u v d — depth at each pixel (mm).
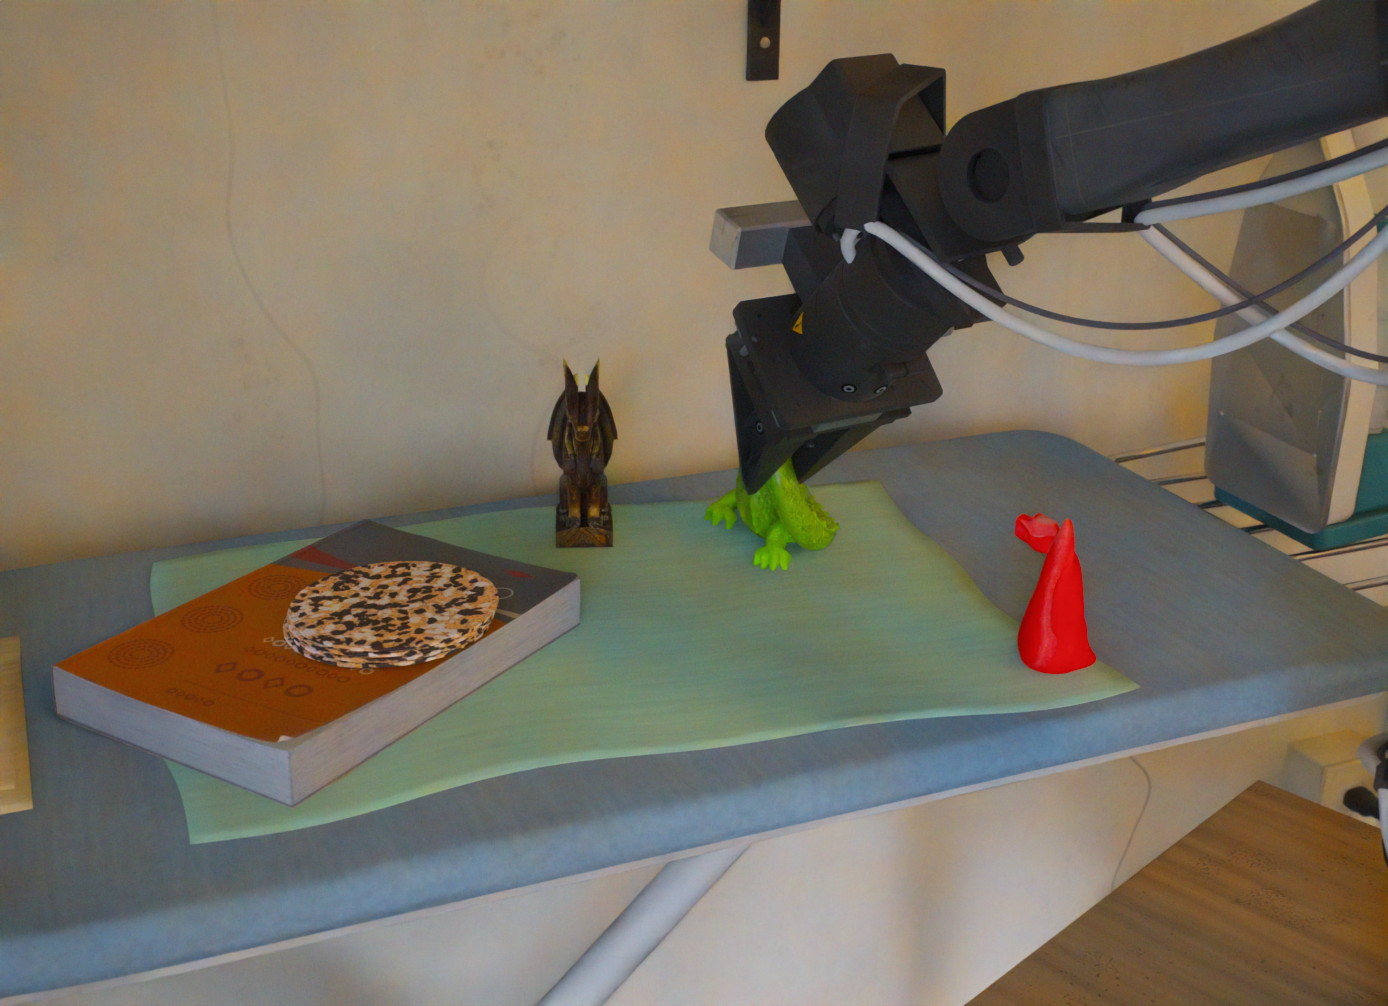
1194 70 631
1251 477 1036
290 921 648
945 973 1431
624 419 1123
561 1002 949
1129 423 1295
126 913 632
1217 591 915
